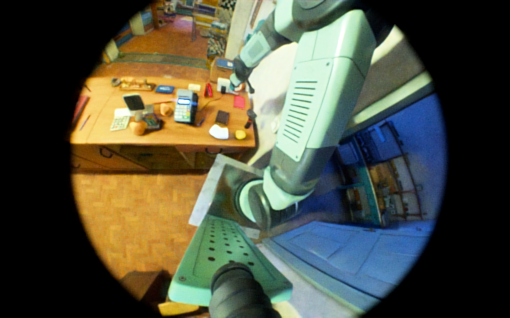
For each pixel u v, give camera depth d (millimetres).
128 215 783
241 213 314
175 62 1780
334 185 2403
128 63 1275
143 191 949
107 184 757
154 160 838
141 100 390
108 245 552
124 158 599
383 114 314
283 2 90
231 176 375
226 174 370
